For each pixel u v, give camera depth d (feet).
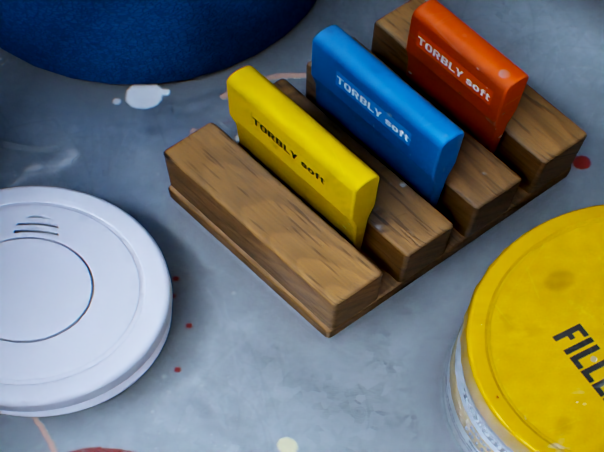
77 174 1.914
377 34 1.872
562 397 1.549
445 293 1.895
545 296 1.590
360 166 1.569
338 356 1.852
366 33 2.028
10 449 1.774
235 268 1.884
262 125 1.627
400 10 1.858
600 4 2.077
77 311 1.722
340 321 1.803
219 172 1.754
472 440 1.721
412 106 1.600
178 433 1.799
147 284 1.752
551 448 1.527
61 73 1.945
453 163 1.691
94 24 1.774
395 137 1.675
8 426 1.784
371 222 1.748
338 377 1.842
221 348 1.843
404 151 1.689
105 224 1.776
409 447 1.817
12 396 1.690
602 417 1.545
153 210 1.904
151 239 1.779
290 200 1.748
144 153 1.933
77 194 1.790
